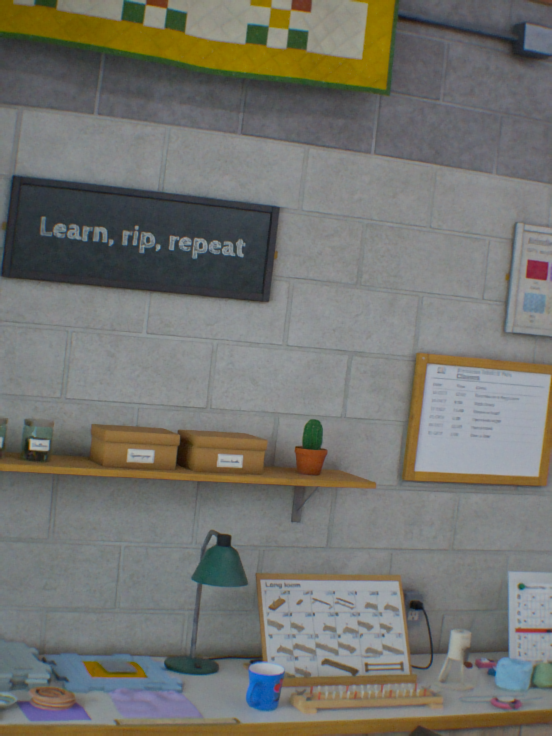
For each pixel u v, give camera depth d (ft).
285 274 11.899
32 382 11.139
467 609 12.964
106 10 10.687
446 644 12.915
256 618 12.123
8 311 11.004
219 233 11.590
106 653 11.614
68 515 11.368
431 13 12.194
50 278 11.048
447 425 12.615
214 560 10.826
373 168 12.120
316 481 11.337
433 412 12.544
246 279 11.725
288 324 11.967
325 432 12.197
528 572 12.764
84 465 10.746
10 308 11.008
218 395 11.777
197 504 11.810
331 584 11.781
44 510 11.282
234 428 11.863
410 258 12.350
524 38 12.341
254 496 11.997
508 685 11.590
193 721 9.860
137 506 11.594
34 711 9.686
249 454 11.261
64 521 11.360
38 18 10.513
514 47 12.508
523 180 12.741
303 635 11.462
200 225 11.518
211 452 11.119
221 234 11.598
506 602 13.132
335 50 11.524
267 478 11.166
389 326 12.335
